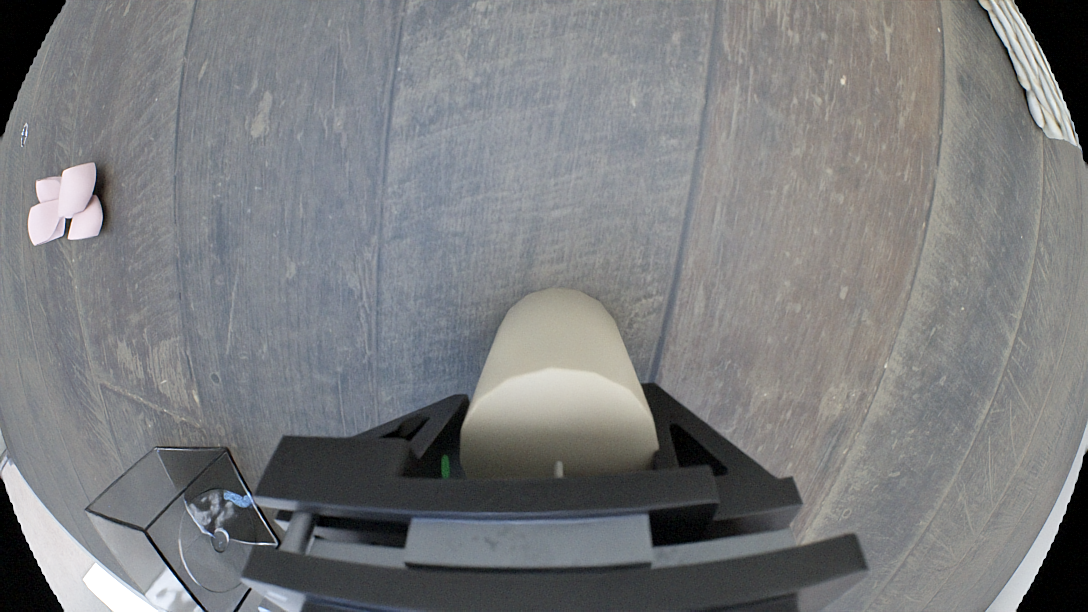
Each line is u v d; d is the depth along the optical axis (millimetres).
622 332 168
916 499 195
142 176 153
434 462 91
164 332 178
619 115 144
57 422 215
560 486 67
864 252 153
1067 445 191
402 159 151
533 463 99
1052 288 149
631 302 164
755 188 149
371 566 57
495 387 96
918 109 133
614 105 143
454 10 134
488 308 167
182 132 148
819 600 52
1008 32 93
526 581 54
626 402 95
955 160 137
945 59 123
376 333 172
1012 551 236
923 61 125
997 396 172
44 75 126
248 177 154
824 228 152
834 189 147
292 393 183
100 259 167
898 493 193
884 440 181
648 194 152
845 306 161
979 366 167
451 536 64
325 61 140
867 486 190
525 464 99
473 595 53
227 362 181
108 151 149
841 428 179
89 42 127
